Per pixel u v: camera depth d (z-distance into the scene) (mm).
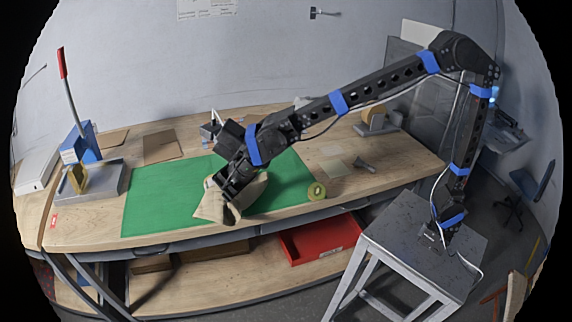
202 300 1037
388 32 1311
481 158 2526
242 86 1219
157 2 830
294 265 1235
